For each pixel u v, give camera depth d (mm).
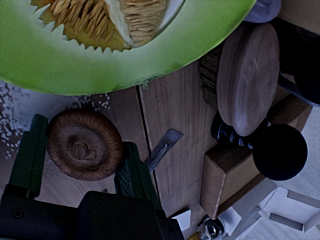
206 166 359
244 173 424
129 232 76
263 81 187
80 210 82
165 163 302
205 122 297
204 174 381
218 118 295
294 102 400
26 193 95
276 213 640
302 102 397
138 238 76
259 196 550
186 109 259
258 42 158
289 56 219
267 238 1002
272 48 167
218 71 195
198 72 234
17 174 102
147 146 260
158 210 135
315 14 159
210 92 240
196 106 266
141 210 88
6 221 72
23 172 105
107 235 70
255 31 155
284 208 604
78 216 82
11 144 163
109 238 70
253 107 204
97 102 188
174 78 220
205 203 444
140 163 167
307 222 580
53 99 163
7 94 140
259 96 199
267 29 157
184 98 246
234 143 316
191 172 363
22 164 108
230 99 200
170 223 120
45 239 76
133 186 147
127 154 174
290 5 176
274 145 243
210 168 349
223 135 312
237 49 172
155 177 314
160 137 263
